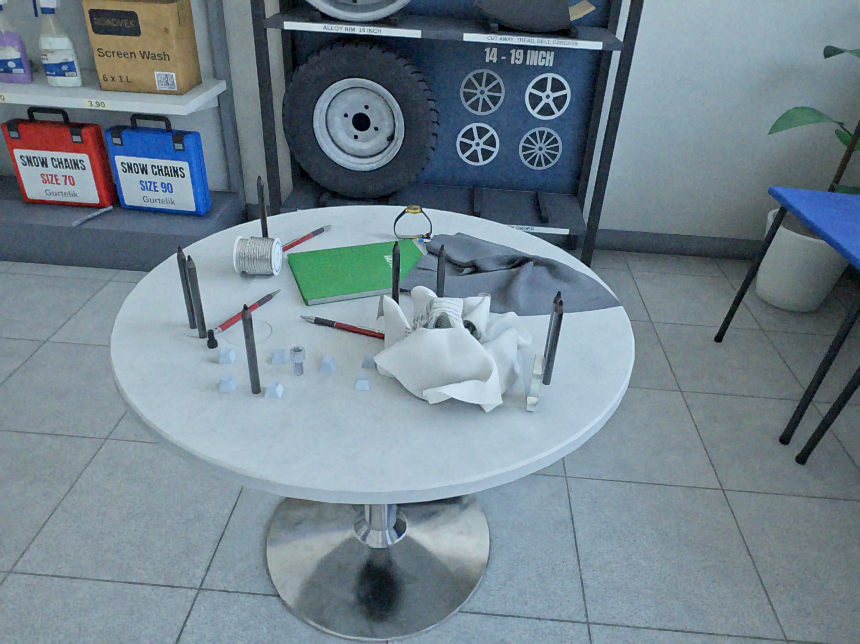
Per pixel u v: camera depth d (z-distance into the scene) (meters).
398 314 0.744
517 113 2.077
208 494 1.256
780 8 1.869
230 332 0.826
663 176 2.160
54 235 1.949
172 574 1.102
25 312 1.770
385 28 1.687
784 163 2.111
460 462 0.649
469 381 0.687
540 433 0.692
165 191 2.000
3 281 1.905
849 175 2.119
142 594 1.067
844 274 2.241
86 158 1.959
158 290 0.906
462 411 0.717
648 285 2.095
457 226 1.150
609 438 1.455
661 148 2.110
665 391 1.615
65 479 1.270
